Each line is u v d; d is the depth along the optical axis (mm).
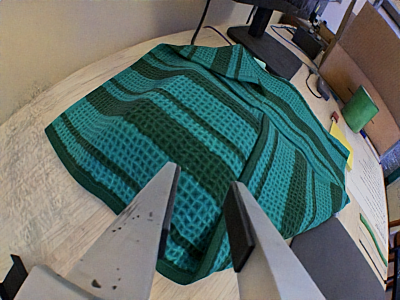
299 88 316
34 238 78
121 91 170
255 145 144
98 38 230
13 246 65
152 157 114
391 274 959
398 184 1516
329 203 157
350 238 159
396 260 505
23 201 86
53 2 123
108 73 183
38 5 106
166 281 102
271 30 510
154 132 118
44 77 181
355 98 300
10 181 86
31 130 116
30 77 156
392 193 1596
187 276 95
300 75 362
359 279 130
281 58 337
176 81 153
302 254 134
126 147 117
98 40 233
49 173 108
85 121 139
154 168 114
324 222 160
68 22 164
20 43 112
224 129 139
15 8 76
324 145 226
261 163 147
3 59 97
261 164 146
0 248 56
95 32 218
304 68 409
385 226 204
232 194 65
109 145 116
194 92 151
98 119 140
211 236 102
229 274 116
